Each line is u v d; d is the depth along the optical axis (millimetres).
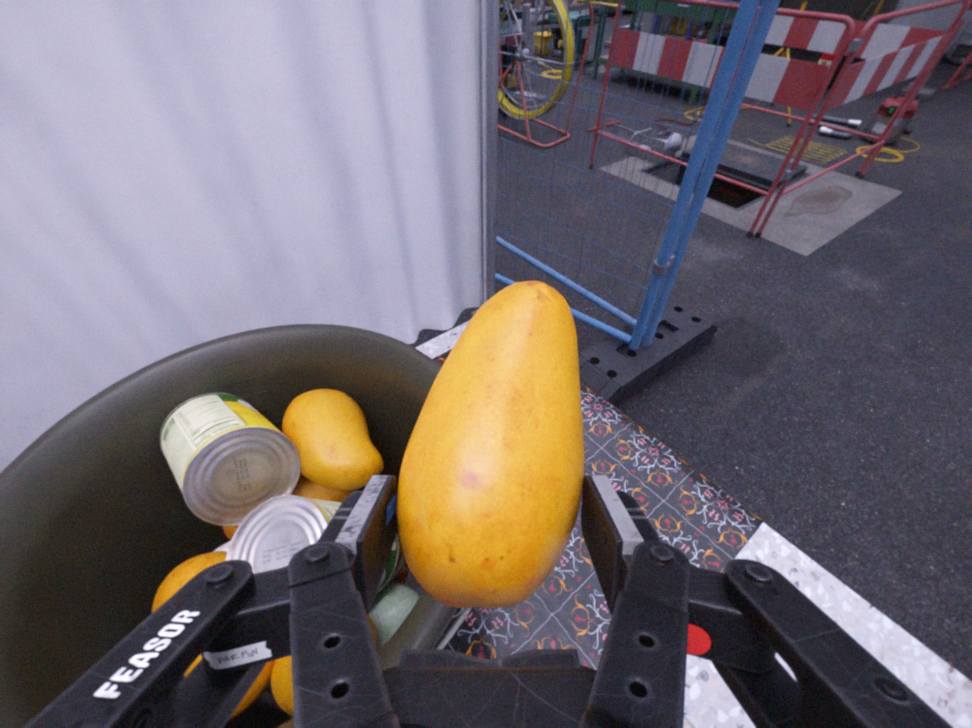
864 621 434
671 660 65
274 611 89
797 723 73
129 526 336
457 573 113
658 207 2834
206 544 408
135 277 414
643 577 89
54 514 286
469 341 140
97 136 349
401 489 128
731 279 2262
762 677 88
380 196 529
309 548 98
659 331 1805
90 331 415
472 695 65
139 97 339
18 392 408
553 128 3810
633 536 104
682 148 3586
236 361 368
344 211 514
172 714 71
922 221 2718
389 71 462
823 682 67
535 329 134
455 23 479
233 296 476
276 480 325
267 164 441
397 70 462
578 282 2232
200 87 370
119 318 427
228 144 406
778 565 471
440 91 506
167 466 362
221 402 347
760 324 2007
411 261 635
